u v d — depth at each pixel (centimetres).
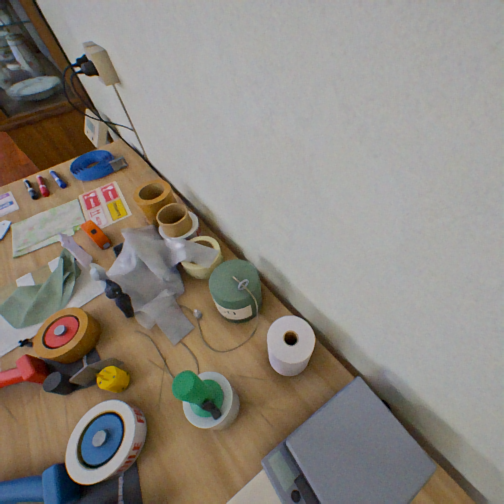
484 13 13.3
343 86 21.3
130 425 42.1
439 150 18.2
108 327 58.4
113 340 56.5
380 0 16.3
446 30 14.7
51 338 52.4
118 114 100.6
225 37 29.2
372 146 22.2
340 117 23.1
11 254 74.0
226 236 73.2
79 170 94.5
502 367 23.9
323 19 19.7
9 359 55.4
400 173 21.5
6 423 48.2
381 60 18.0
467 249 20.4
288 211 39.2
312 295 48.9
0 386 49.4
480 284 21.2
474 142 16.4
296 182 33.7
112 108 103.5
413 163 20.2
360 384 36.8
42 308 61.5
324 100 23.5
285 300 62.9
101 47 68.7
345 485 30.5
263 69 27.3
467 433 33.8
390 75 18.1
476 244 19.7
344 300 40.4
